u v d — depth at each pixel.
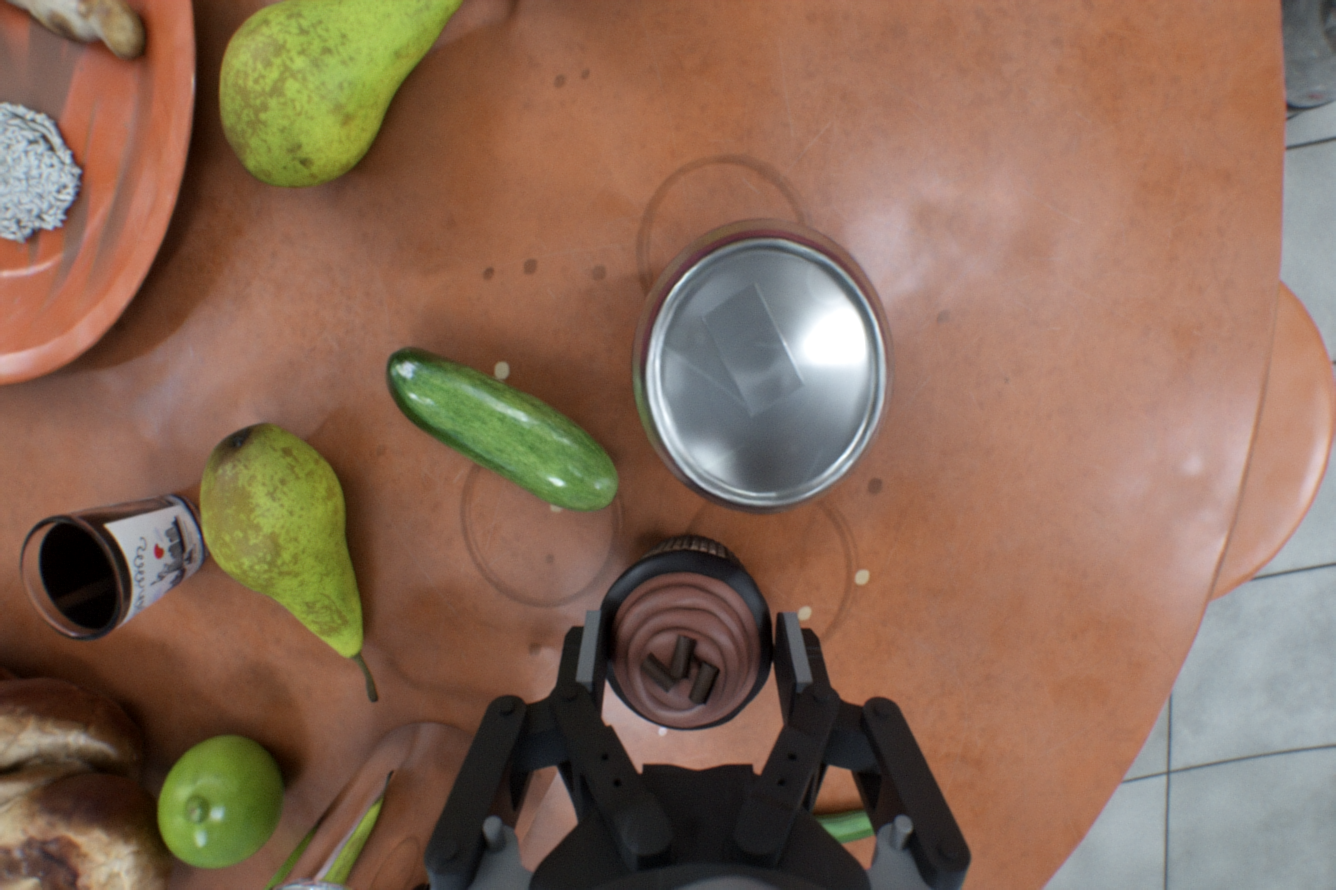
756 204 0.261
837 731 0.204
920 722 0.290
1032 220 0.253
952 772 0.293
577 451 0.255
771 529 0.281
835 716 0.204
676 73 0.255
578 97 0.259
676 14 0.251
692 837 0.166
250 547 0.238
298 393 0.288
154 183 0.257
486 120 0.263
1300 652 1.018
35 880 0.263
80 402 0.298
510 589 0.294
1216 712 1.046
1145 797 1.081
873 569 0.281
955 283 0.260
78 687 0.298
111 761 0.294
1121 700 0.282
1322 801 1.057
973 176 0.253
